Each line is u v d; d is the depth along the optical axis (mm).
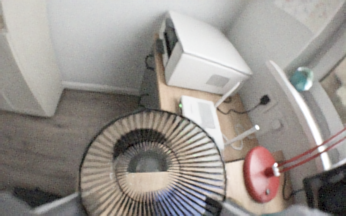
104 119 992
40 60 550
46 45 573
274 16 431
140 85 1096
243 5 594
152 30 731
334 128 254
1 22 207
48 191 555
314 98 354
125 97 1173
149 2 582
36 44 470
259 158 302
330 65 269
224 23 710
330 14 170
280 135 427
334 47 234
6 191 376
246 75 487
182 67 428
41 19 435
